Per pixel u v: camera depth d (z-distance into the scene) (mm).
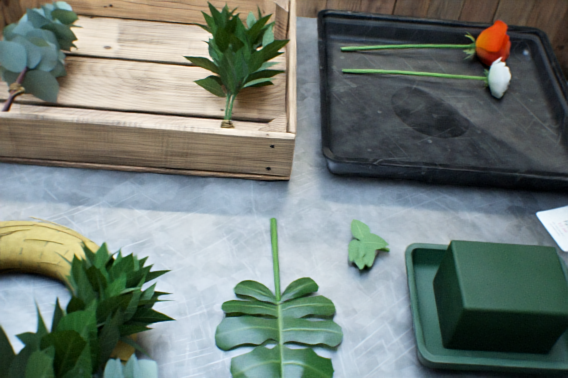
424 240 743
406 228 752
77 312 509
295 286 672
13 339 616
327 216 753
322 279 694
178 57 909
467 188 804
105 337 536
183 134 725
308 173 796
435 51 983
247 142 732
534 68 973
